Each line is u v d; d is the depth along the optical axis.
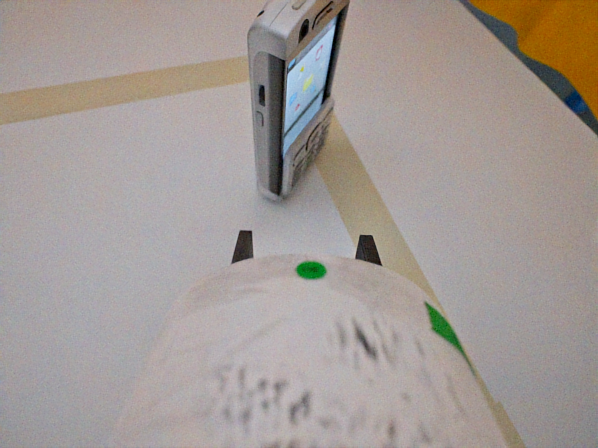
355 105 0.299
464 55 0.354
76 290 0.197
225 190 0.242
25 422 0.163
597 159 0.292
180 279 0.206
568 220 0.255
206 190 0.240
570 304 0.220
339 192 0.249
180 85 0.292
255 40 0.130
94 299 0.195
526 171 0.277
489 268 0.229
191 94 0.288
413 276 0.220
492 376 0.193
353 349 0.051
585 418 0.186
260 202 0.239
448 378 0.054
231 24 0.345
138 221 0.223
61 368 0.176
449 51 0.355
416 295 0.070
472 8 2.215
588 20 0.312
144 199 0.232
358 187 0.253
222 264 0.213
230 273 0.070
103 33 0.319
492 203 0.257
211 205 0.234
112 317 0.191
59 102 0.270
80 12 0.333
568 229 0.251
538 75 1.898
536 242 0.243
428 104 0.309
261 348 0.051
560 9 0.320
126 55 0.306
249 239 0.098
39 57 0.295
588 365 0.201
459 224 0.245
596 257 0.241
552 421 0.184
